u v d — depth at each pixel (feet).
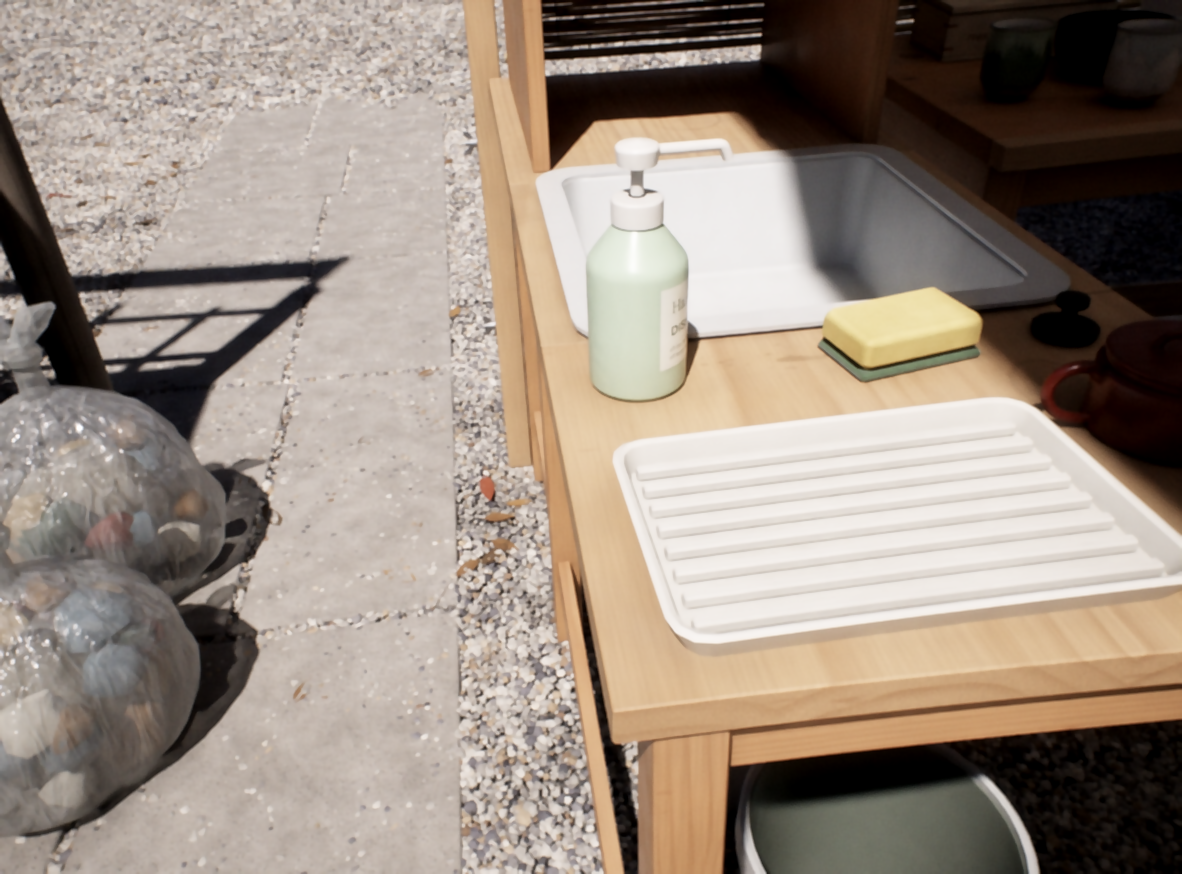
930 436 1.975
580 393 2.229
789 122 3.983
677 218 3.570
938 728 1.647
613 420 2.127
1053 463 1.919
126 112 12.921
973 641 1.553
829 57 3.924
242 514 5.716
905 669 1.506
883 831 3.312
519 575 5.195
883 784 3.219
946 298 2.332
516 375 5.688
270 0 19.606
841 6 3.770
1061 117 3.627
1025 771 4.141
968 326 2.248
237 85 14.102
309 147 11.783
